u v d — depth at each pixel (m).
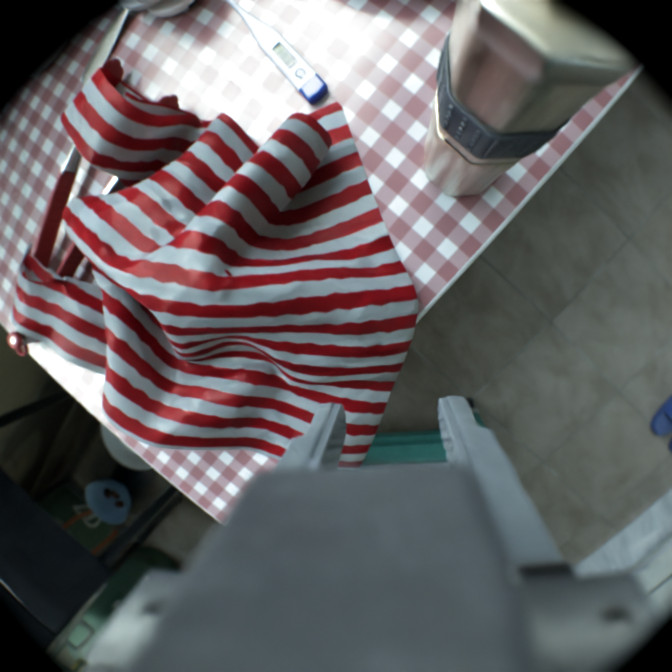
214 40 0.246
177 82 0.258
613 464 1.024
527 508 0.080
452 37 0.109
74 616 0.412
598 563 1.112
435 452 0.859
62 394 0.687
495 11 0.070
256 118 0.258
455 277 0.267
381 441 0.888
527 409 1.023
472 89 0.109
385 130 0.248
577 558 1.118
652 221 0.852
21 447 1.016
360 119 0.248
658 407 0.964
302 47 0.241
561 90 0.087
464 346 1.006
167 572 0.060
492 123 0.118
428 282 0.269
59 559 0.454
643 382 0.955
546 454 1.047
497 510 0.080
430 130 0.197
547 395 1.005
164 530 1.336
